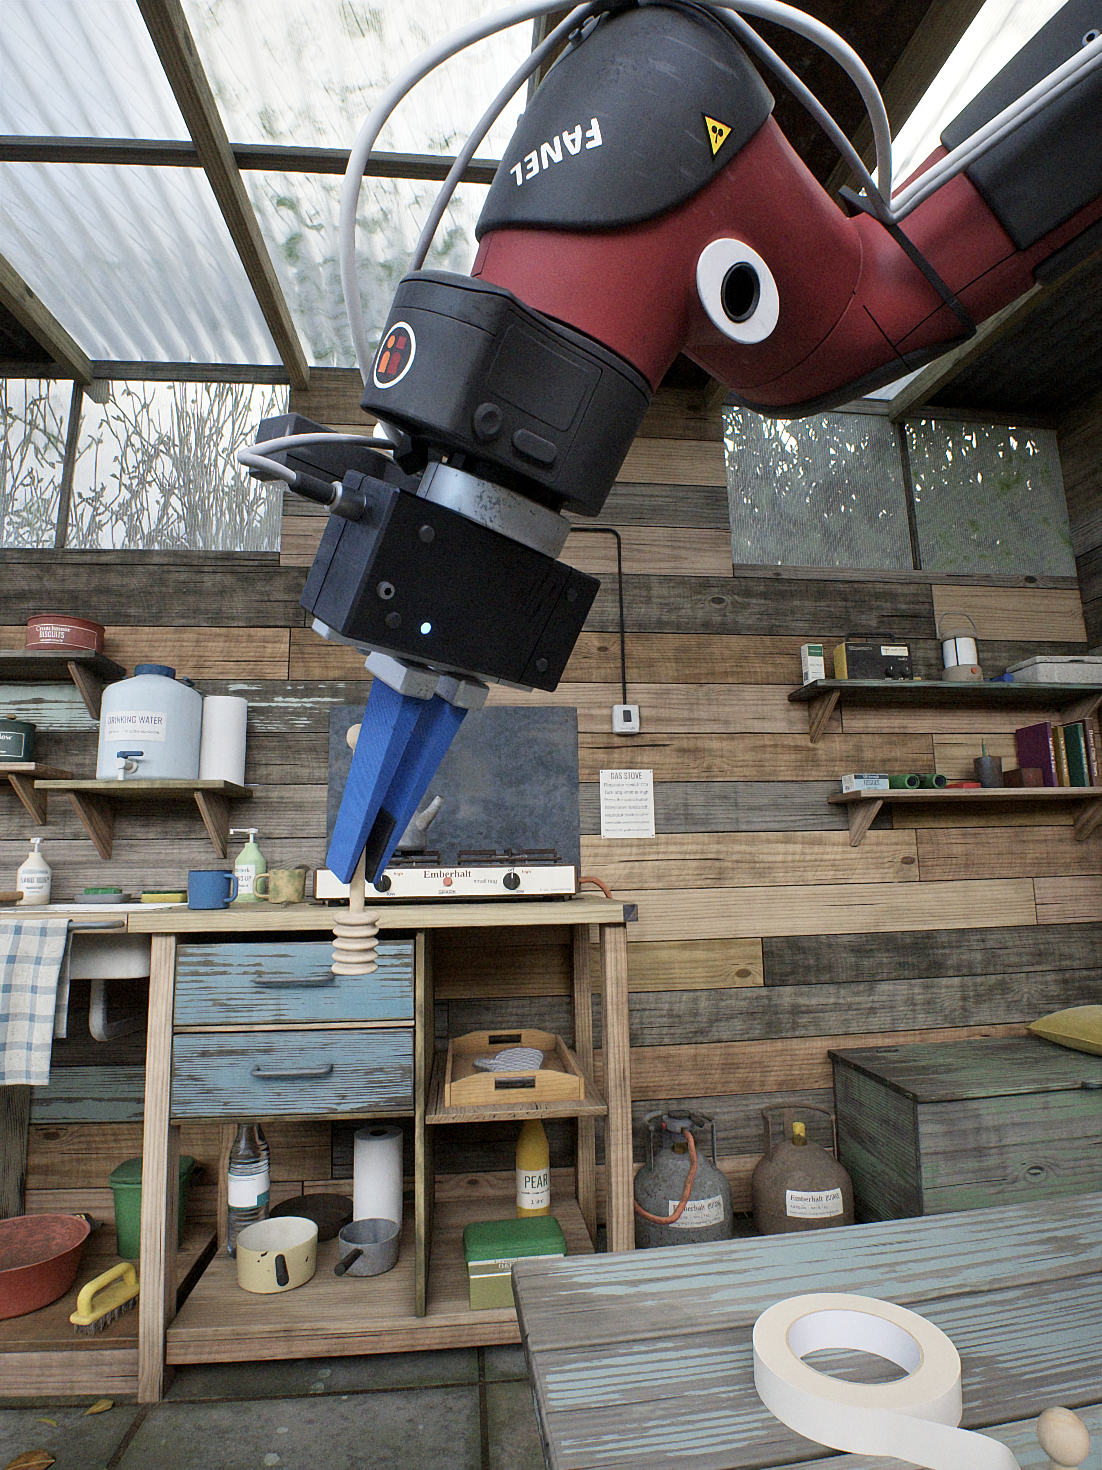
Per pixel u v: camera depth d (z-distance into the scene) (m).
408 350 0.257
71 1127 1.874
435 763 0.339
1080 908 2.283
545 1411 0.348
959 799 2.220
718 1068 2.082
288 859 2.044
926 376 2.274
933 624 2.377
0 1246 1.581
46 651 1.873
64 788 1.769
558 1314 0.428
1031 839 2.301
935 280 0.317
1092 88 0.265
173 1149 1.430
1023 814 2.311
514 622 0.325
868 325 0.329
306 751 2.094
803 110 1.442
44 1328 1.385
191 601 2.126
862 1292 0.440
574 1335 0.407
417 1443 1.235
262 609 2.145
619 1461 0.314
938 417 2.506
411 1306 1.447
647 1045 2.083
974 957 2.217
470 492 0.287
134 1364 1.358
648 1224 1.751
